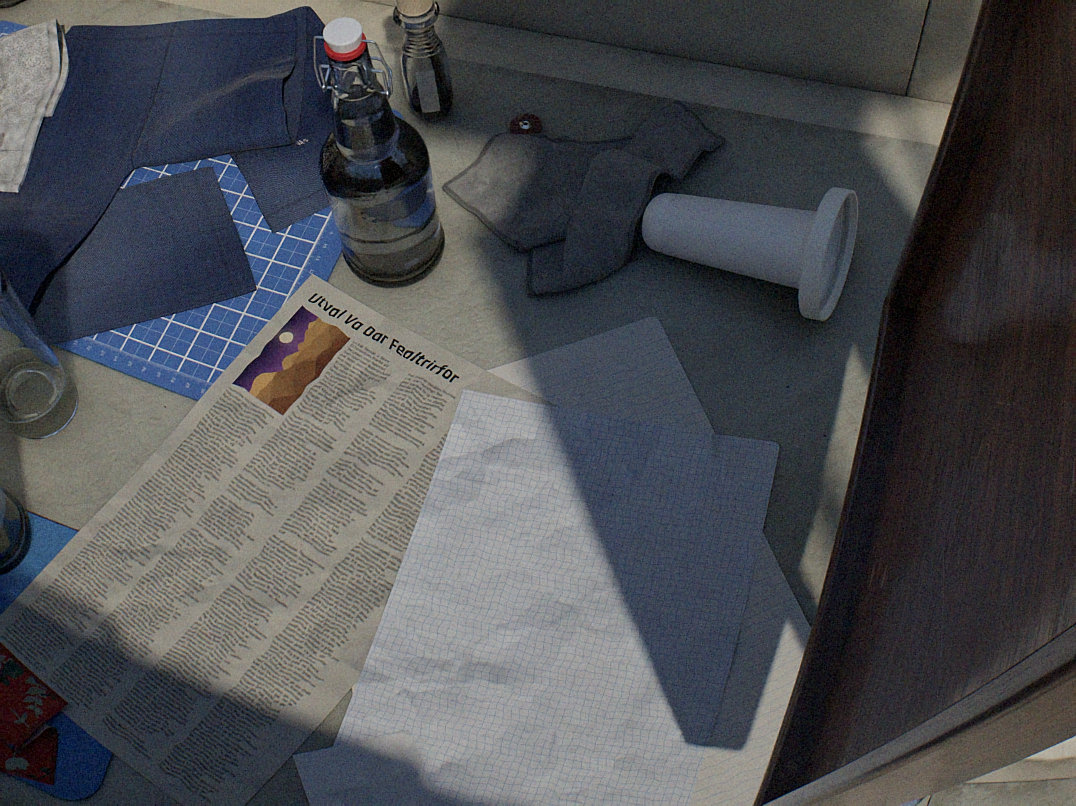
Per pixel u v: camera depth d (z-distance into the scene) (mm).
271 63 982
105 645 618
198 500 706
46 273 816
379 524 687
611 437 721
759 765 530
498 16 1017
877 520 546
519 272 831
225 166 924
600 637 613
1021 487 283
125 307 823
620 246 815
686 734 554
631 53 984
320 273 840
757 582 630
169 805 530
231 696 595
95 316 817
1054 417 274
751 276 777
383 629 629
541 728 569
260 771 553
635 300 803
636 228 850
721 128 912
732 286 802
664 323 786
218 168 923
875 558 507
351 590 652
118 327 811
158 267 849
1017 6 475
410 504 697
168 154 916
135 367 786
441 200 886
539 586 645
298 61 994
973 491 345
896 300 648
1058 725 173
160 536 684
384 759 559
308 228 872
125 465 728
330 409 756
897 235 816
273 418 751
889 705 337
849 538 547
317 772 553
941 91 901
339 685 601
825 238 719
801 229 750
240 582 659
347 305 819
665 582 638
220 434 743
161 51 1014
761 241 760
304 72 987
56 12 1087
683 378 750
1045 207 359
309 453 731
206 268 845
